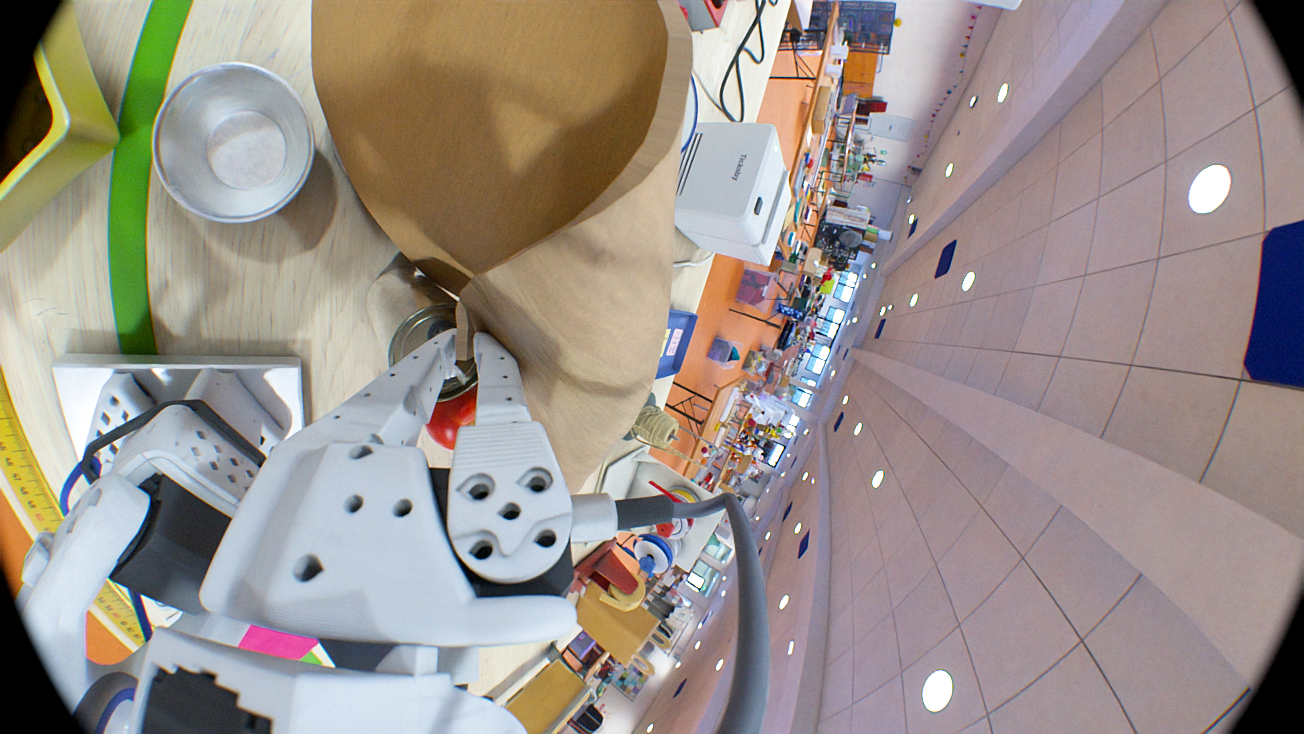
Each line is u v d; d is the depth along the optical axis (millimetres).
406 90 62
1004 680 495
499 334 94
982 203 2544
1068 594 474
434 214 98
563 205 82
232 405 64
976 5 1757
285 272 99
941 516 1711
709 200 303
